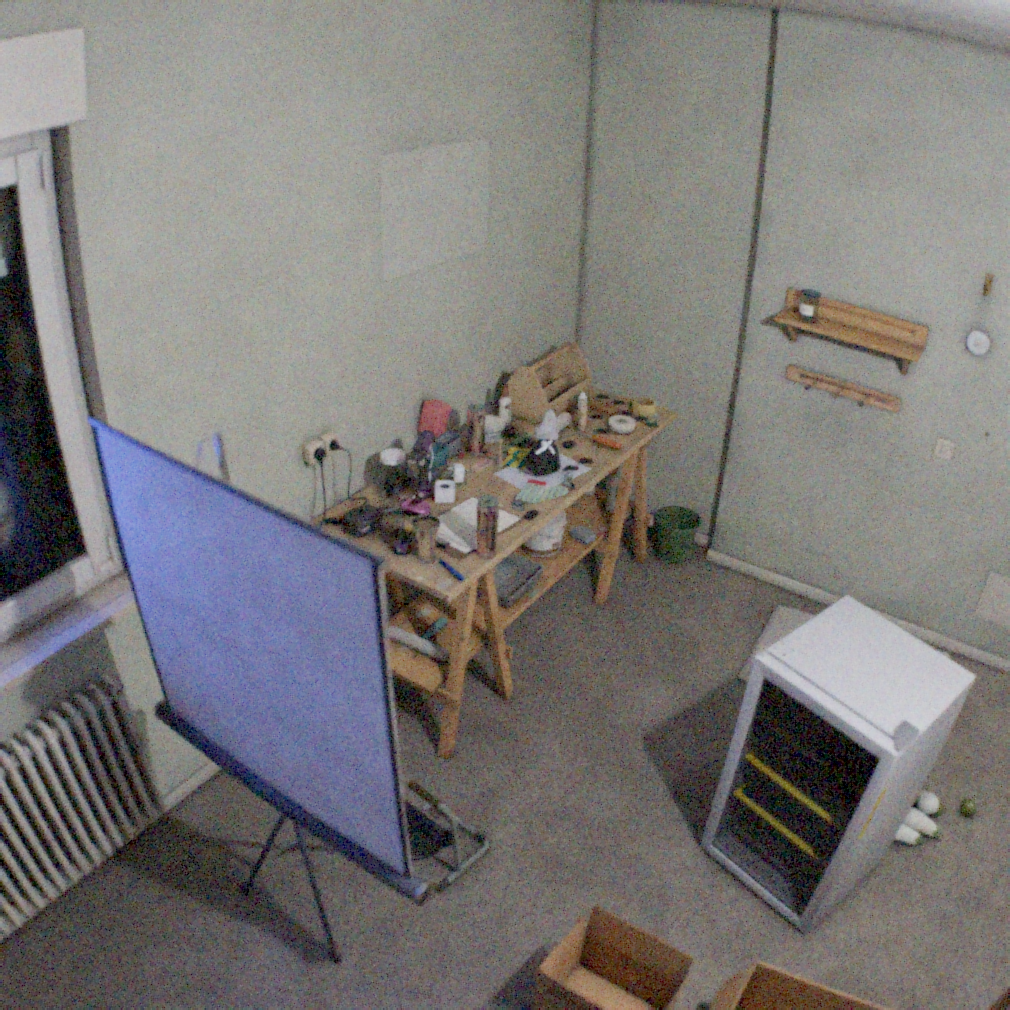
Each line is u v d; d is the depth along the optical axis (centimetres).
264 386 246.3
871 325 307.2
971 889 236.7
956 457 310.2
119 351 197.1
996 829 257.8
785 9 267.4
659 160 338.2
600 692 324.0
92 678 220.4
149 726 245.6
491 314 336.1
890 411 319.6
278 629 163.2
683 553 396.7
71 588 214.4
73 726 204.5
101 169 172.3
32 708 203.1
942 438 310.7
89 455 209.8
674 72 314.7
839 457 341.9
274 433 256.6
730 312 352.7
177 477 161.7
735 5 285.7
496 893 244.0
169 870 240.1
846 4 212.4
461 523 278.2
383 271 273.6
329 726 169.1
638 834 265.1
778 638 351.1
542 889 245.8
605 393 373.5
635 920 235.9
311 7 203.8
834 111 277.5
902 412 316.6
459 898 241.8
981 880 239.3
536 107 311.5
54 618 211.0
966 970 209.7
